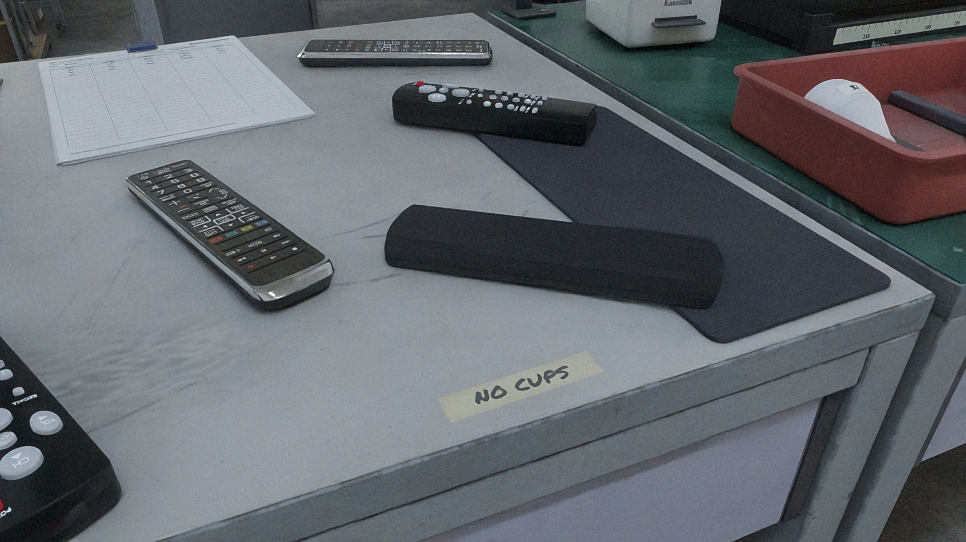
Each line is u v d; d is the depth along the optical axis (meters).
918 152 0.459
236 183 0.546
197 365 0.372
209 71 0.758
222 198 0.490
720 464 0.440
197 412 0.343
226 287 0.431
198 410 0.344
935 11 0.866
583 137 0.587
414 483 0.326
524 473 0.356
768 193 0.532
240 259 0.424
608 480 0.400
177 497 0.302
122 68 0.766
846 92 0.542
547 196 0.521
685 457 0.420
